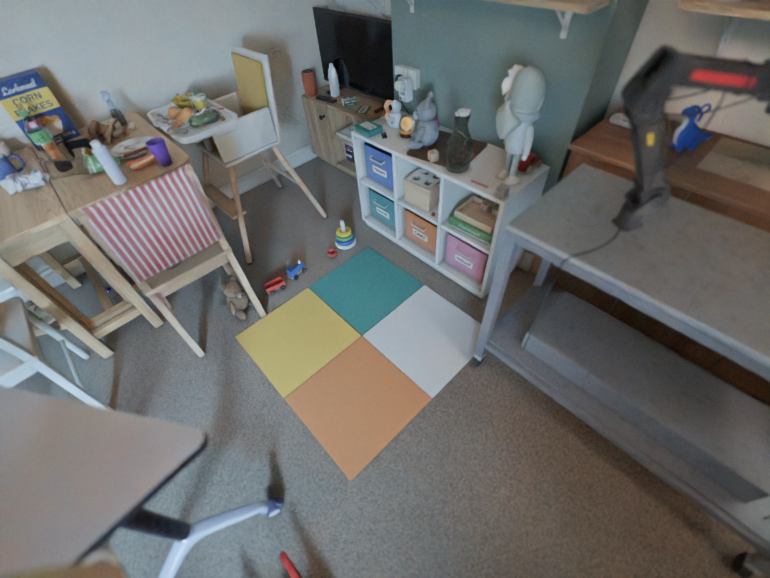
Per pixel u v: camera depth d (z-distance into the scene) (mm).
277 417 1493
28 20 1504
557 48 1259
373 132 1772
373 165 1931
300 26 2306
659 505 1204
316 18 2256
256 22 2119
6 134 1637
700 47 1200
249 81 1845
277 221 2381
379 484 1303
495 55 1434
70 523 618
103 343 1701
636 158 835
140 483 656
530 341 1337
